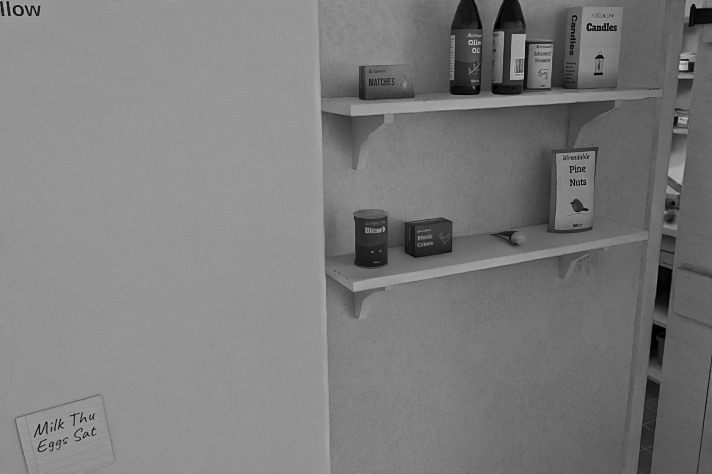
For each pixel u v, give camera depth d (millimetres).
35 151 609
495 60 1467
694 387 2001
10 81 588
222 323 724
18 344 639
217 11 650
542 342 1887
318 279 762
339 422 1650
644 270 1979
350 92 1470
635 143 1871
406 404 1727
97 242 650
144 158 651
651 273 1991
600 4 1712
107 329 672
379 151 1533
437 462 1817
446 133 1599
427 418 1768
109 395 688
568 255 1814
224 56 662
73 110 615
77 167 627
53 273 639
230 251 710
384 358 1666
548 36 1664
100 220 646
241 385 750
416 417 1751
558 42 1681
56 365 659
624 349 2041
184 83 652
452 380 1776
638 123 1860
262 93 687
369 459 1715
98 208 643
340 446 1667
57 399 666
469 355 1782
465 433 1837
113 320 673
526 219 1763
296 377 778
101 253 653
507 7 1435
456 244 1617
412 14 1493
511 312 1812
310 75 705
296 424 792
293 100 703
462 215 1672
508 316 1811
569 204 1681
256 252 723
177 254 686
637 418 2112
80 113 618
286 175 718
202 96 662
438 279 1684
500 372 1843
